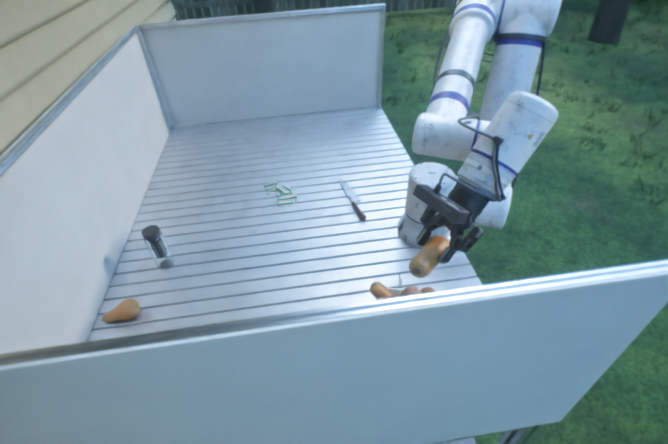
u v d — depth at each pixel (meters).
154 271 1.402
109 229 1.411
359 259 1.400
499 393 0.781
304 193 1.729
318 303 1.259
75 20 1.541
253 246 1.478
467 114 0.907
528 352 0.676
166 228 1.584
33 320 0.973
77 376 0.532
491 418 0.872
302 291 1.300
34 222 1.020
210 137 2.177
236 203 1.692
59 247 1.111
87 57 1.597
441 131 0.853
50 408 0.579
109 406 0.599
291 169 1.882
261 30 2.015
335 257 1.425
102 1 1.783
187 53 2.039
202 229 1.569
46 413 0.587
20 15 1.225
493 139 0.705
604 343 0.694
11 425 0.596
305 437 0.795
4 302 0.888
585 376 0.784
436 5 7.133
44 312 1.016
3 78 1.126
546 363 0.716
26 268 0.971
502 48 1.139
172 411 0.639
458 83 0.928
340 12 2.010
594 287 0.564
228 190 1.771
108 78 1.551
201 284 1.344
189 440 0.725
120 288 1.347
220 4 6.734
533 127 0.690
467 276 1.318
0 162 0.918
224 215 1.632
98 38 1.711
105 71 1.533
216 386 0.604
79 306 1.172
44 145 1.100
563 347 0.682
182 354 0.532
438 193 0.744
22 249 0.965
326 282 1.327
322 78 2.229
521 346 0.657
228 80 2.163
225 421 0.692
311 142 2.079
